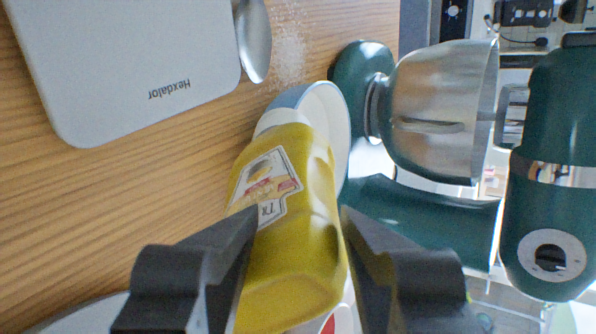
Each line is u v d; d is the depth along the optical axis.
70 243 0.262
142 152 0.300
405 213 0.588
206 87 0.322
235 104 0.383
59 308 0.263
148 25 0.268
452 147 0.483
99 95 0.246
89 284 0.278
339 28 0.549
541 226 0.490
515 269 0.529
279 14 0.424
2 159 0.222
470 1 1.652
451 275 0.110
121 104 0.259
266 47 0.397
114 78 0.252
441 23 1.730
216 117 0.363
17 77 0.223
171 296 0.109
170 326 0.099
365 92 0.569
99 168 0.272
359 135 0.573
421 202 0.592
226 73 0.340
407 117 0.506
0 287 0.231
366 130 0.585
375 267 0.129
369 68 0.569
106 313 0.290
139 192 0.303
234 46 0.344
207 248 0.116
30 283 0.245
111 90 0.252
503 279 2.824
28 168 0.234
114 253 0.292
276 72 0.435
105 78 0.247
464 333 0.098
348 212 0.171
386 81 0.561
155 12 0.271
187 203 0.347
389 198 0.606
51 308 0.258
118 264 0.296
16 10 0.202
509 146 0.510
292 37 0.452
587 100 0.439
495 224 0.527
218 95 0.336
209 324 0.140
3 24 0.214
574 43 0.454
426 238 0.576
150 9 0.268
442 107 0.476
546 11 1.801
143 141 0.299
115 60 0.251
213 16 0.318
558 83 0.453
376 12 0.655
